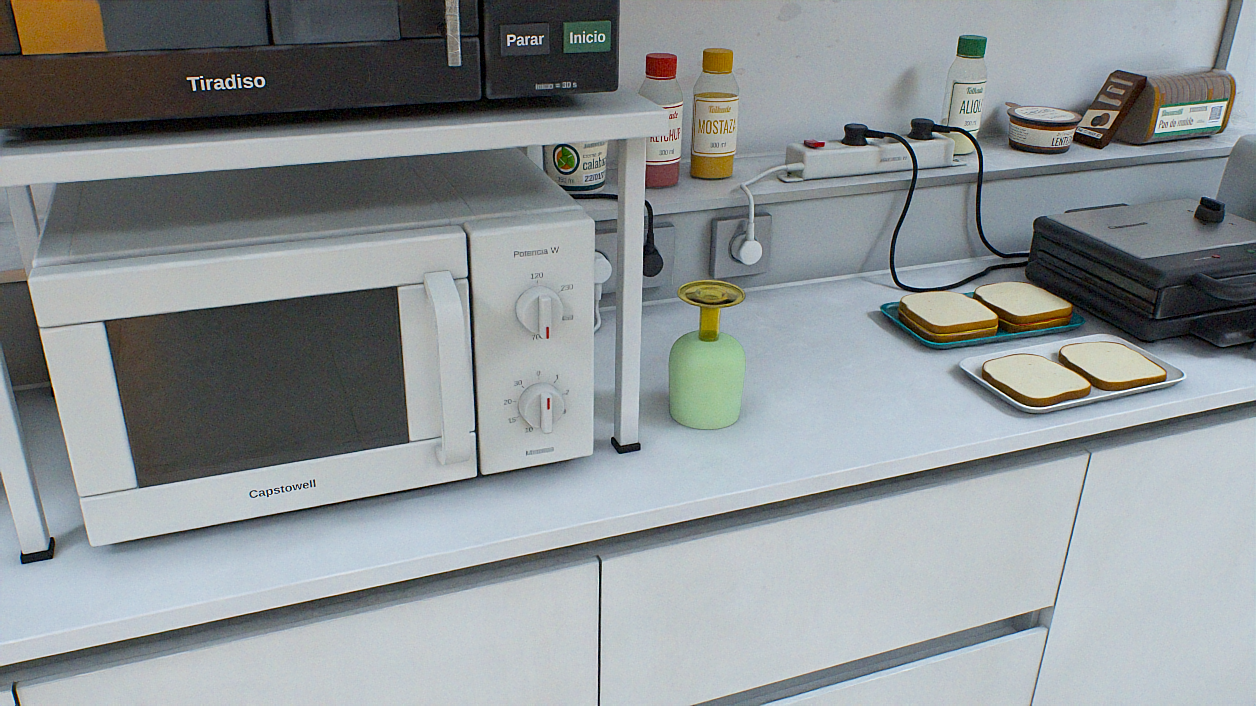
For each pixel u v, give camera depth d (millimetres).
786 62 1573
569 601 1047
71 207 950
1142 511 1330
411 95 839
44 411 1152
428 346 951
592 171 1409
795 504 1175
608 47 879
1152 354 1315
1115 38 1780
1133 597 1399
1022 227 1647
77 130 808
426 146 848
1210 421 1369
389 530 972
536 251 952
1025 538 1267
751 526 1099
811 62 1588
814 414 1187
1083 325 1425
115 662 900
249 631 970
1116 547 1341
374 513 996
